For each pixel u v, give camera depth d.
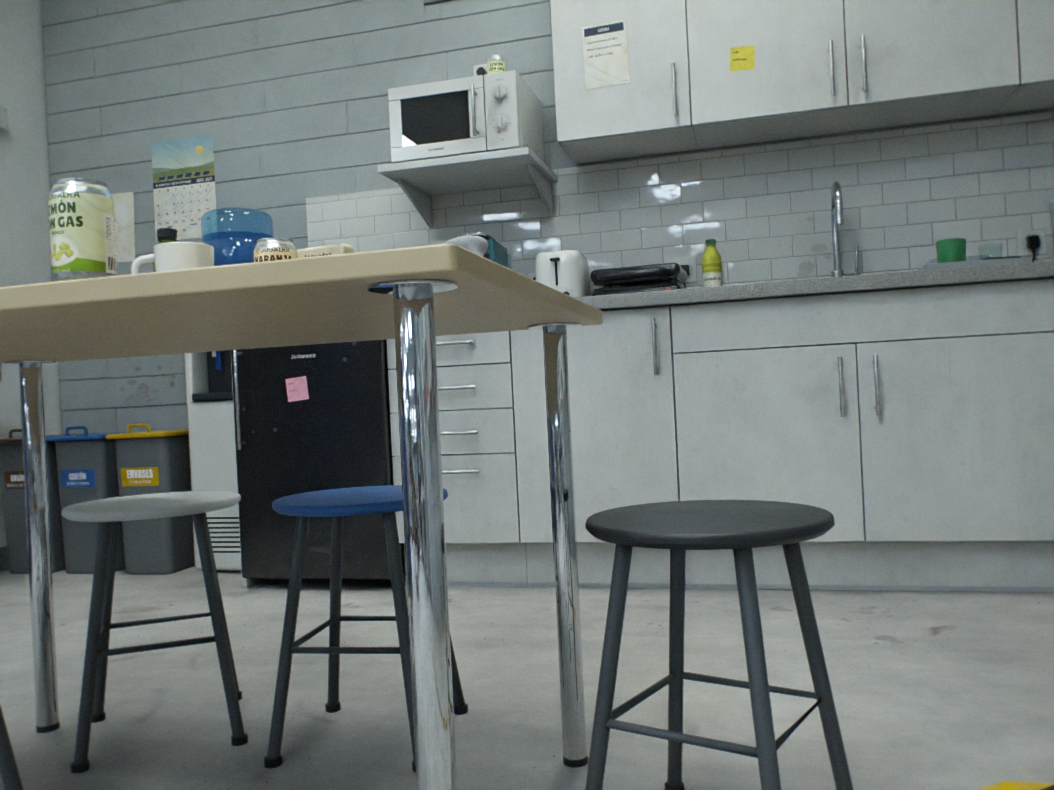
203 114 3.719
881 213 3.021
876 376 2.456
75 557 3.454
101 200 0.984
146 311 0.997
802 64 2.785
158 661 2.186
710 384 2.617
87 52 3.866
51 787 1.470
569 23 2.978
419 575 0.860
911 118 2.920
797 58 2.789
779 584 2.636
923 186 2.985
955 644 2.011
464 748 1.550
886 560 2.557
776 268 3.113
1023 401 2.400
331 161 3.568
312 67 3.585
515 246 3.361
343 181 3.555
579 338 2.718
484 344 2.798
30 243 3.807
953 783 1.327
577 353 2.720
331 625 1.741
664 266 2.881
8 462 3.518
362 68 3.528
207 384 3.434
